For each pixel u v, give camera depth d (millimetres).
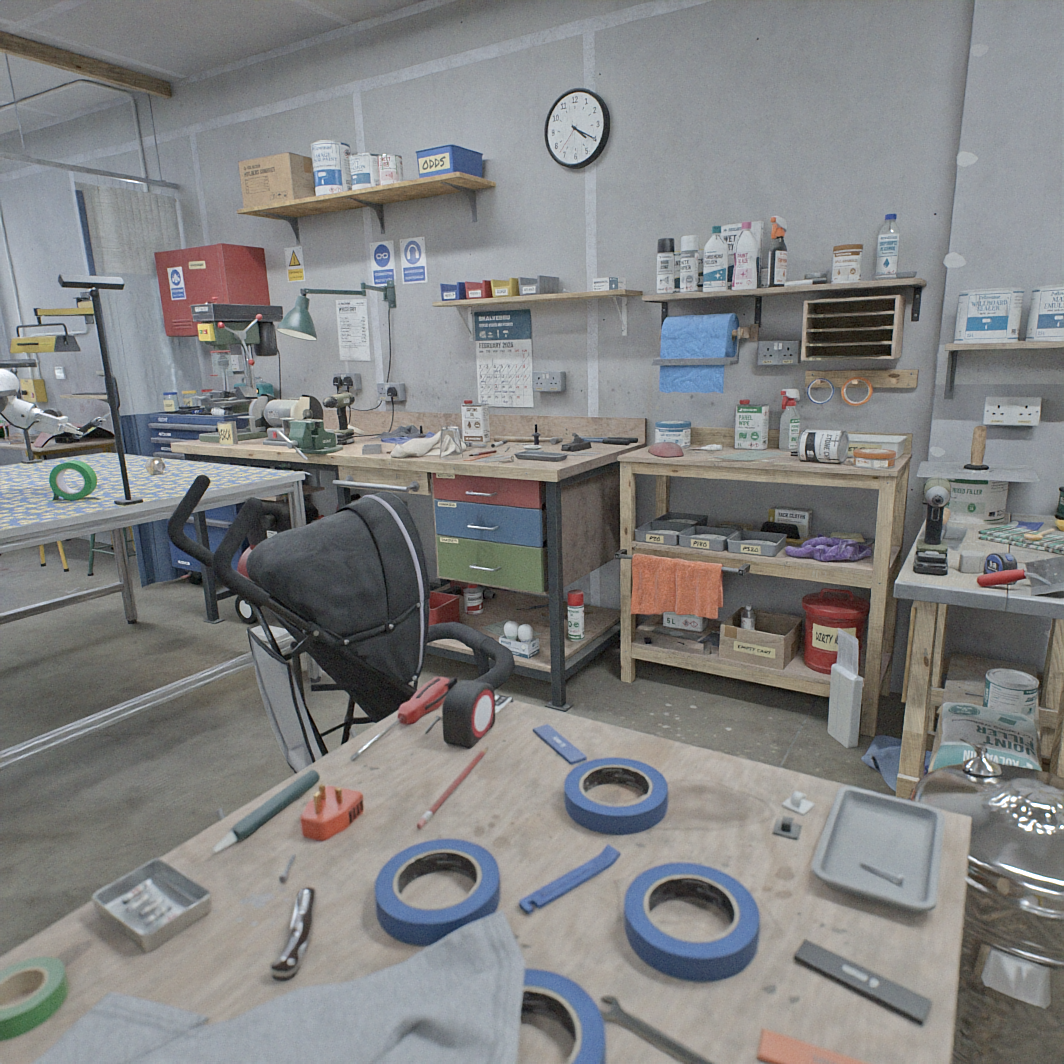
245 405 3708
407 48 3332
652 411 3116
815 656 2646
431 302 3564
